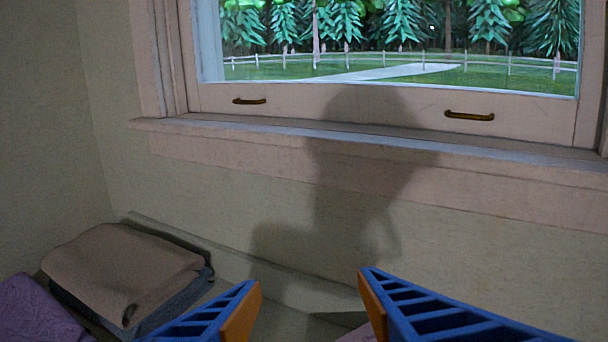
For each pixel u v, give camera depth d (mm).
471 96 453
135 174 877
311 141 503
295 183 602
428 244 505
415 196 476
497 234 443
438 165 416
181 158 722
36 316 563
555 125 402
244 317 81
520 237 426
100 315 609
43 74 783
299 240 639
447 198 452
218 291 744
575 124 388
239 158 631
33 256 816
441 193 454
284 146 532
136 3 652
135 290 605
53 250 723
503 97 430
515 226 426
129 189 920
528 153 386
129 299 574
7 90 710
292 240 648
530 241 420
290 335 615
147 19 648
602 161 346
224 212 726
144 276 649
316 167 549
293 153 564
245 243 722
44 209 836
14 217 764
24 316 557
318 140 497
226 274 765
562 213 373
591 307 391
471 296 491
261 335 618
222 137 596
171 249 733
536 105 409
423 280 528
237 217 709
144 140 806
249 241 713
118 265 681
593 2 327
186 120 677
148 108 730
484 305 483
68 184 891
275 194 634
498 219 437
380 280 93
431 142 446
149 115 735
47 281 854
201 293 730
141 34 671
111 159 928
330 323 639
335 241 596
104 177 987
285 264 679
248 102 634
